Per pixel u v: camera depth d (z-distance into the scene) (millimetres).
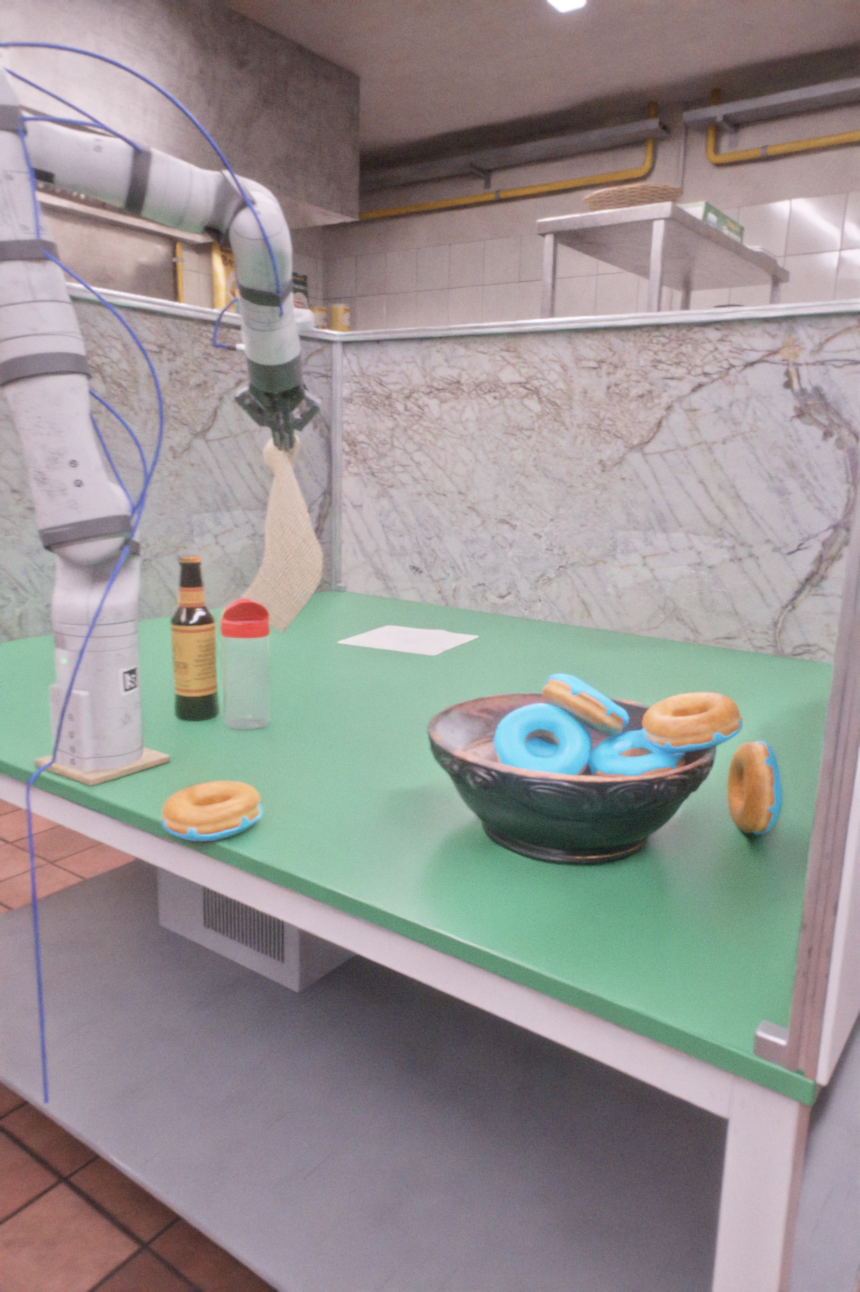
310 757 1161
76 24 2693
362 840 922
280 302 1158
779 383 1755
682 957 728
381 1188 1183
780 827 988
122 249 4046
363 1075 1388
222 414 2092
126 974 1630
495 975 742
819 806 560
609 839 852
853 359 1677
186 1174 1198
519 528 2135
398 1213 1146
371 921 800
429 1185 1190
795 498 1772
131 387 1891
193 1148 1240
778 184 3646
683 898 824
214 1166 1211
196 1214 1138
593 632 2017
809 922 575
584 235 2243
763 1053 609
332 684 1515
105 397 1846
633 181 3973
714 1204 1177
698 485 1876
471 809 908
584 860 880
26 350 951
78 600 1031
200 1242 1377
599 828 838
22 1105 1646
